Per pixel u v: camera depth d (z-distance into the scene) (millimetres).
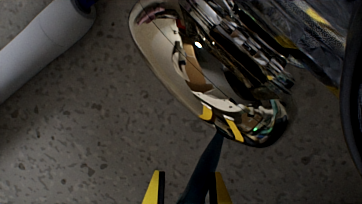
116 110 277
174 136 275
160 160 283
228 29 172
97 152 291
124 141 284
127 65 265
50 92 282
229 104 169
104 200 303
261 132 177
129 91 271
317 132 256
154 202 211
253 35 167
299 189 271
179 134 274
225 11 212
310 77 246
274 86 177
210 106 169
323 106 250
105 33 261
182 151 278
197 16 174
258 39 167
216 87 167
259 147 184
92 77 272
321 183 267
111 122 281
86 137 288
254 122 173
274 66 168
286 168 268
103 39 262
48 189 309
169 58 169
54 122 289
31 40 252
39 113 289
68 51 270
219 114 170
